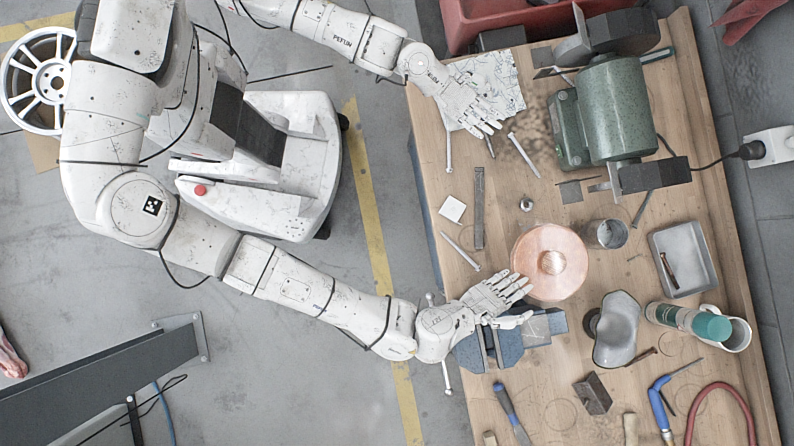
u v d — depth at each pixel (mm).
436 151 1248
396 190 2147
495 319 1003
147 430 2122
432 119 1250
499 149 1248
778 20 976
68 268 2139
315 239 2142
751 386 1209
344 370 2129
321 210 1803
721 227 1206
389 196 2147
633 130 1015
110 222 636
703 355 1235
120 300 2135
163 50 604
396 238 2142
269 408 2124
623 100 1018
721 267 1235
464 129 1249
